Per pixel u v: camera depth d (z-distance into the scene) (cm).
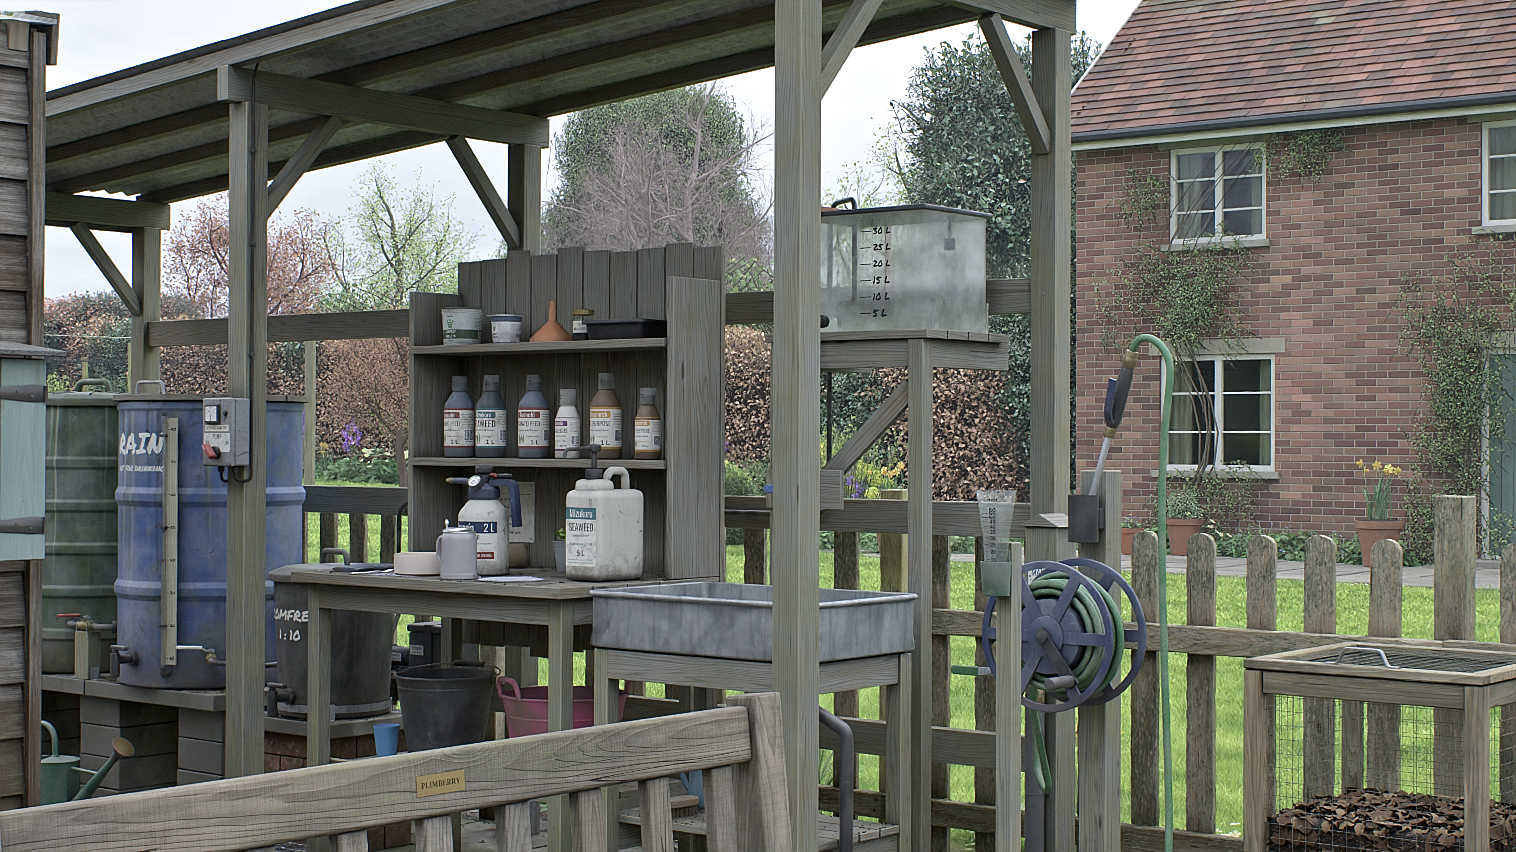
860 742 597.8
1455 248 2094.7
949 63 3426.6
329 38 569.3
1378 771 523.3
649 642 524.7
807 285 477.9
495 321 621.6
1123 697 1020.3
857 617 510.5
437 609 571.9
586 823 255.7
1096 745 493.2
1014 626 444.6
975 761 574.6
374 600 587.2
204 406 595.2
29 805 453.8
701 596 569.5
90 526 717.6
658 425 587.0
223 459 589.8
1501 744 504.8
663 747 266.4
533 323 632.2
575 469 621.2
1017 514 567.3
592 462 566.8
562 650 544.4
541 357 630.0
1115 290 2319.0
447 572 570.2
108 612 720.3
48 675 715.9
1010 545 444.2
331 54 612.2
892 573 612.1
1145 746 562.1
